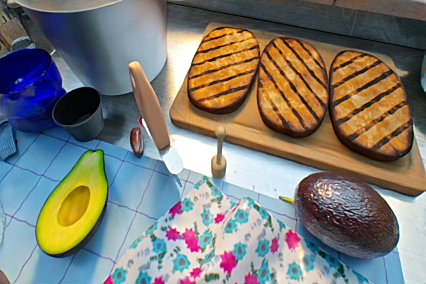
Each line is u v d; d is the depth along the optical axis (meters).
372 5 0.444
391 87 0.401
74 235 0.264
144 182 0.337
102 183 0.308
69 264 0.280
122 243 0.291
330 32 0.552
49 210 0.286
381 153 0.327
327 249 0.288
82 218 0.277
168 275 0.249
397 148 0.331
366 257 0.256
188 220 0.295
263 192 0.330
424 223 0.306
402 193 0.329
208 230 0.294
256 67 0.432
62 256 0.256
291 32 0.547
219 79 0.413
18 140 0.380
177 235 0.282
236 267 0.255
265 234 0.277
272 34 0.512
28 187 0.335
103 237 0.295
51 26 0.315
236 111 0.390
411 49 0.510
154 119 0.255
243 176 0.344
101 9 0.301
